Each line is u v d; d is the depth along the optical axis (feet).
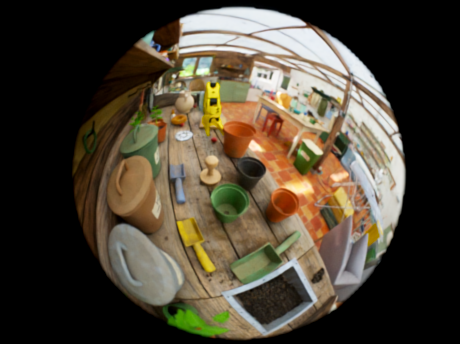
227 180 1.459
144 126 1.059
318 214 4.935
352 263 1.238
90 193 0.247
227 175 1.509
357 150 6.880
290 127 11.391
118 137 0.885
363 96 2.586
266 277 0.769
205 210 1.156
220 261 0.847
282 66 11.413
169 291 0.238
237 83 11.263
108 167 0.626
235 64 10.171
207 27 1.357
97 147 0.392
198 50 6.673
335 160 9.577
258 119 10.690
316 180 6.612
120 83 0.411
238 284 0.701
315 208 5.160
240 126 1.756
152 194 0.716
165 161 1.456
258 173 1.438
